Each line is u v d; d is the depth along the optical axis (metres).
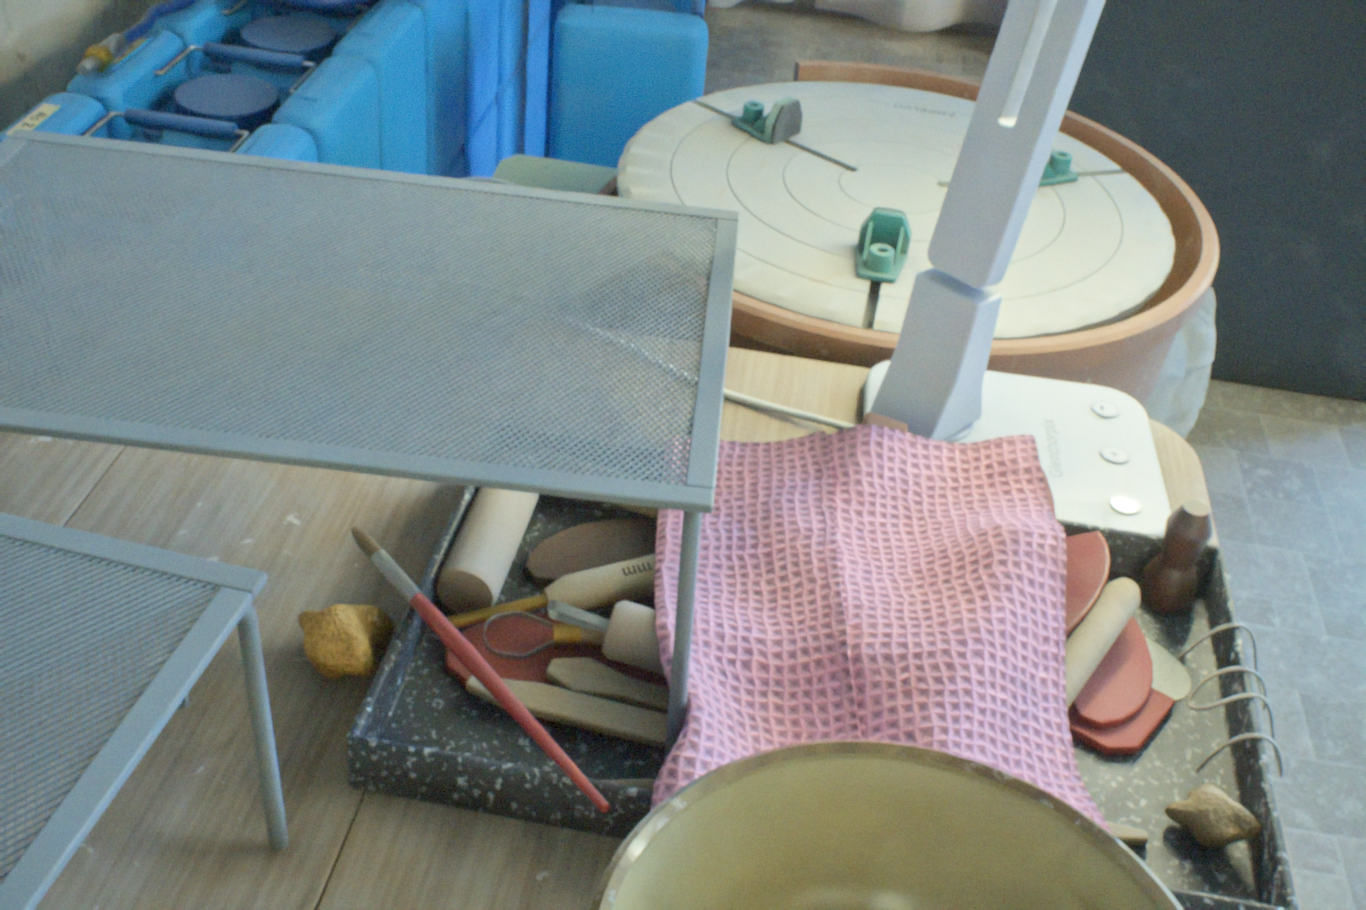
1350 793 1.320
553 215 0.720
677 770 0.579
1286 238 1.768
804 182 1.079
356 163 1.325
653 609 0.655
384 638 0.663
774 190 1.064
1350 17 1.644
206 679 0.649
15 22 1.346
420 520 0.749
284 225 0.688
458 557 0.681
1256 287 1.800
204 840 0.581
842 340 0.906
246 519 0.738
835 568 0.673
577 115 1.522
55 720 0.446
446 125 1.616
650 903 0.483
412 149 1.498
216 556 0.714
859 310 0.938
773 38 2.680
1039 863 0.510
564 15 1.476
